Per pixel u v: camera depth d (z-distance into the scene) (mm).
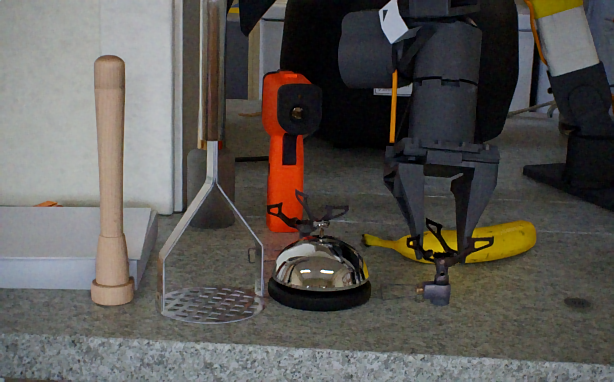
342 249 910
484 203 918
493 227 1032
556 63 1270
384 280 978
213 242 1071
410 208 913
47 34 1135
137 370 829
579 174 1303
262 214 1177
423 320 885
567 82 1273
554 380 813
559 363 811
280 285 912
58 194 1176
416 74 964
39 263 919
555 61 1270
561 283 988
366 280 916
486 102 1464
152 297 914
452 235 1016
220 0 833
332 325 867
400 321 881
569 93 1275
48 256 919
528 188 1334
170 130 1134
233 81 6488
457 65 948
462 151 923
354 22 989
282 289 905
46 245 948
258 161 1425
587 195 1279
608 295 961
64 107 1152
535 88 4590
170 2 1102
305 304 892
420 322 880
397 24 956
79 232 989
